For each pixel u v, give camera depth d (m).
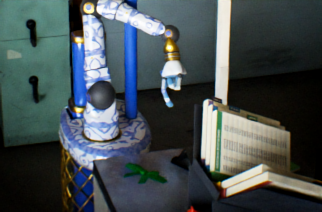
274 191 2.227
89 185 3.453
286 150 2.586
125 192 2.668
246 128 2.549
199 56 5.880
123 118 3.331
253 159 2.508
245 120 2.562
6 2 4.726
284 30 6.004
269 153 2.548
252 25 5.919
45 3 4.791
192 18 5.774
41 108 4.986
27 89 4.924
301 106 5.599
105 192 2.702
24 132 5.004
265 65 6.050
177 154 2.914
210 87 5.913
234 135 2.515
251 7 5.873
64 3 4.822
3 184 4.612
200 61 5.894
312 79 6.042
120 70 5.747
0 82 4.866
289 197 2.169
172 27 3.059
